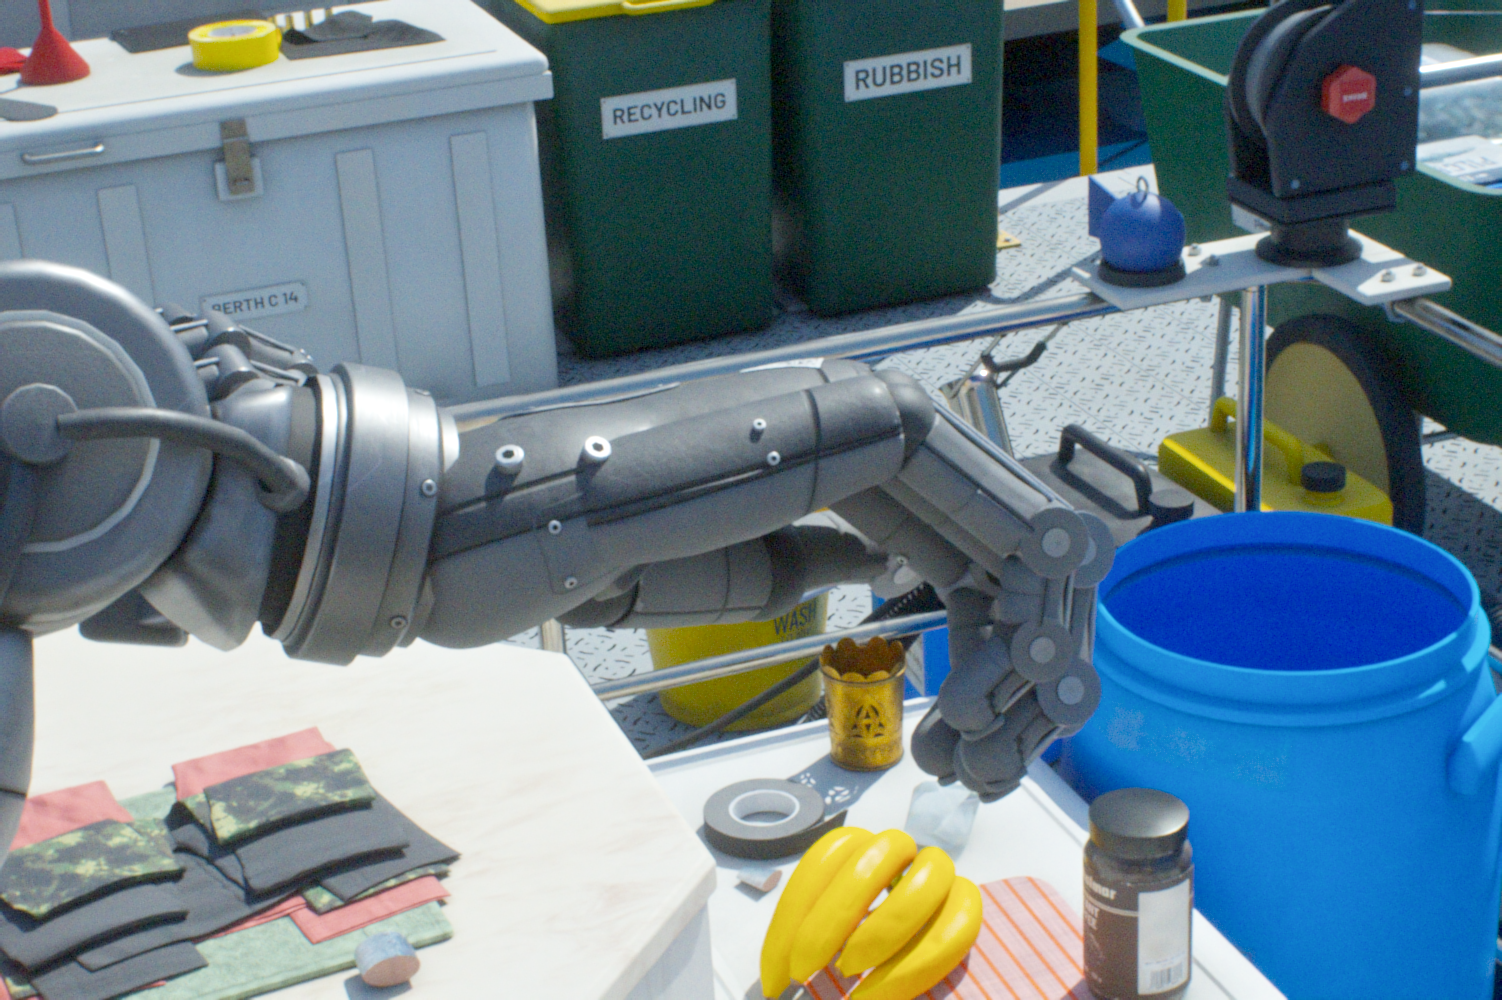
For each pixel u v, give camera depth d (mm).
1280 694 2171
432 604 567
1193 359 4529
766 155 4627
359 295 4315
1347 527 2433
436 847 1654
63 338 526
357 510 549
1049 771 2300
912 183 4748
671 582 626
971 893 2033
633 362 4664
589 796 1714
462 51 4292
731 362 2363
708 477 564
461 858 1652
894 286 4820
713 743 3385
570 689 1852
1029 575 593
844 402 576
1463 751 2203
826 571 664
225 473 542
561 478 562
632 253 4608
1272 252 2486
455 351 4416
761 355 2373
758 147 4612
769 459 567
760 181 4640
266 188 4200
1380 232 3439
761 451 568
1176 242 2434
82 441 524
